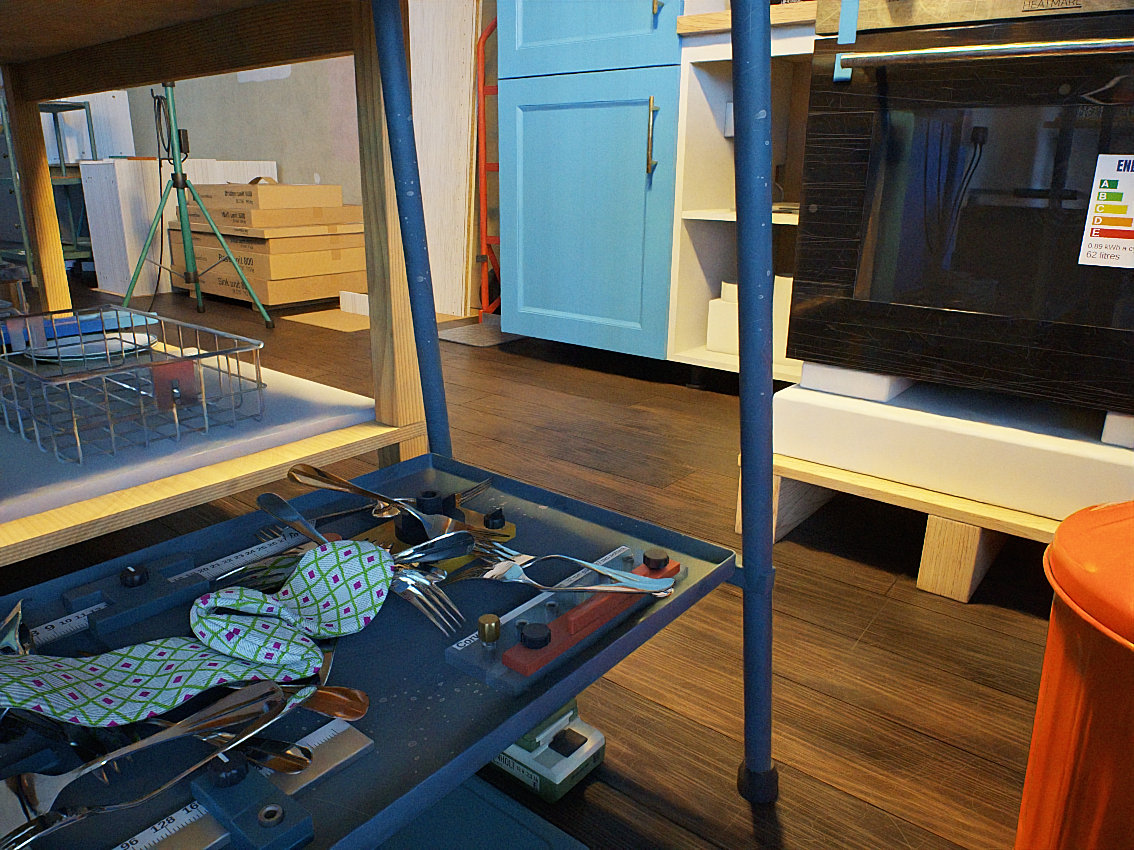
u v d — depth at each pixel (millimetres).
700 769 786
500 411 1952
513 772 761
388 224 902
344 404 1016
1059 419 1129
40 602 582
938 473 1116
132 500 755
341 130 3707
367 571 562
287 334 2832
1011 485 1058
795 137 2385
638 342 2170
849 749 814
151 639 525
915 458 1131
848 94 1102
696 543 668
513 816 680
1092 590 515
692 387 2173
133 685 461
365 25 849
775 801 745
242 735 424
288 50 972
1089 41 875
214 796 385
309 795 409
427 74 3099
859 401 1207
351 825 390
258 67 1040
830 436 1205
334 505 765
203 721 431
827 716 864
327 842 380
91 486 755
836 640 1007
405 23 863
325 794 410
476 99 2995
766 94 515
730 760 798
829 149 1136
